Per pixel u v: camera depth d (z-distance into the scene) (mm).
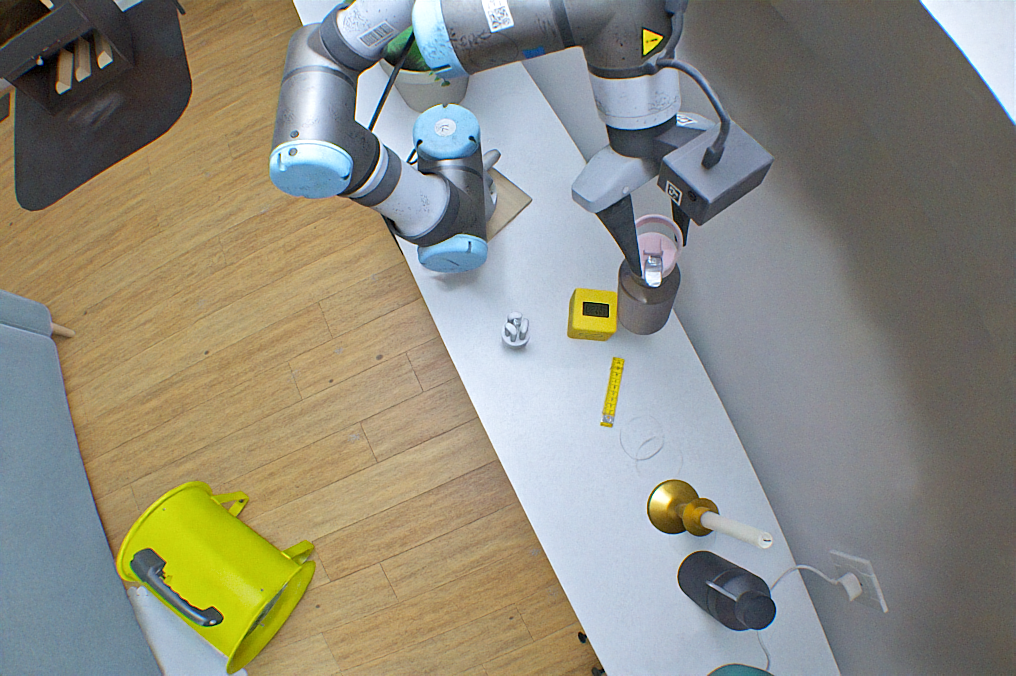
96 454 1435
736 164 294
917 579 449
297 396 1476
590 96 734
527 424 749
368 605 1361
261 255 1562
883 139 299
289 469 1435
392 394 1478
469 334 775
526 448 743
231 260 1560
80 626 982
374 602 1363
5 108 1717
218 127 1663
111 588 1152
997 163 161
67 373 1487
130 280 1550
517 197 806
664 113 315
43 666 815
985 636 357
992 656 351
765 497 726
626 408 754
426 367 1493
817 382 524
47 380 1246
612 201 369
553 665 1329
